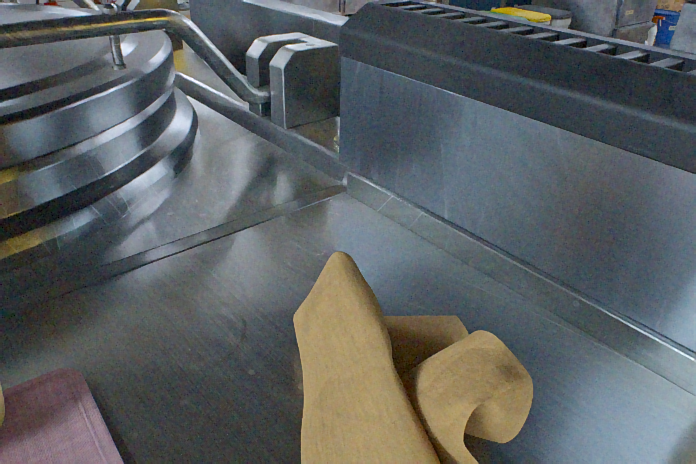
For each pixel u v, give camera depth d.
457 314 0.410
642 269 0.354
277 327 0.391
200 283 0.432
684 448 0.313
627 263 0.361
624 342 0.376
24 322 0.385
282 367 0.357
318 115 0.680
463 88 0.414
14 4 0.790
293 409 0.328
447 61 0.417
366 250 0.481
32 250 0.444
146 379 0.344
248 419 0.321
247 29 0.981
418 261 0.469
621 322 0.373
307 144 0.634
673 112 0.310
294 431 0.315
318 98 0.668
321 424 0.296
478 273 0.457
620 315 0.375
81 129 0.471
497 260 0.442
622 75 0.341
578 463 0.302
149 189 0.543
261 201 0.552
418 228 0.504
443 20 0.446
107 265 0.448
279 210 0.537
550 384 0.353
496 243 0.444
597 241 0.373
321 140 0.630
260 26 0.945
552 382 0.354
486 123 0.413
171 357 0.361
